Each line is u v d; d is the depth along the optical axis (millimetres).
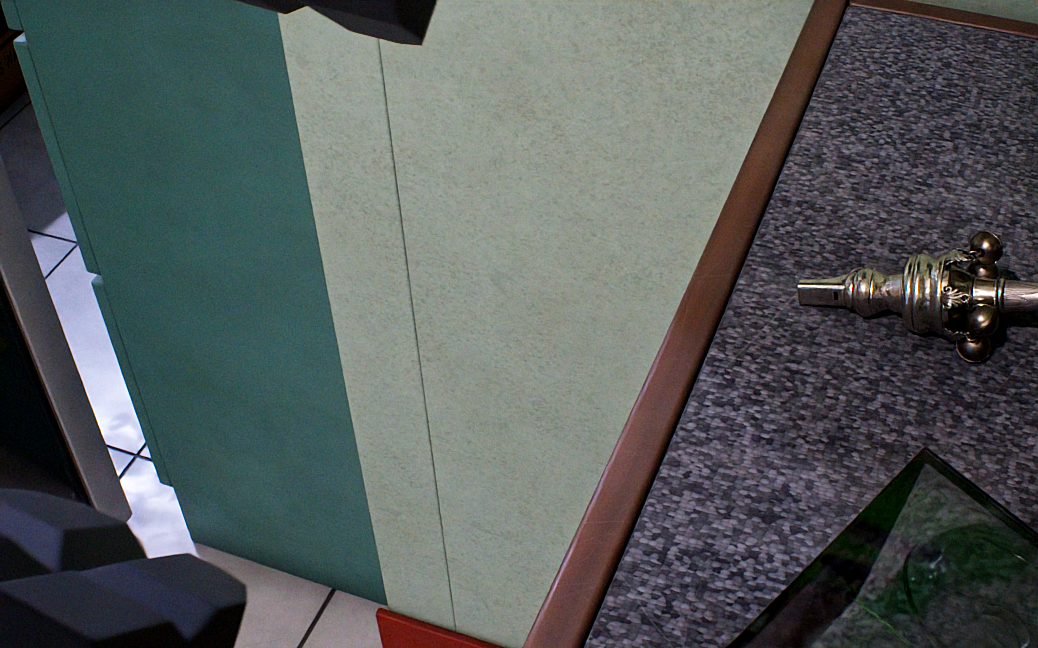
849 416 428
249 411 1208
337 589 1362
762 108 707
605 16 707
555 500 1004
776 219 504
